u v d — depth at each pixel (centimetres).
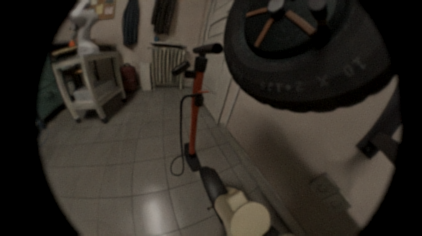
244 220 7.4
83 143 29.6
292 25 5.1
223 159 60.1
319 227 12.9
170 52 117.3
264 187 42.7
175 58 114.7
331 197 13.2
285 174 33.6
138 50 91.7
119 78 65.1
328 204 13.2
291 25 5.2
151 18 66.2
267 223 7.1
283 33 6.2
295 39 5.5
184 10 84.3
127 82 94.7
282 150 35.8
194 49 27.9
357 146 10.8
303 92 5.7
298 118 29.3
